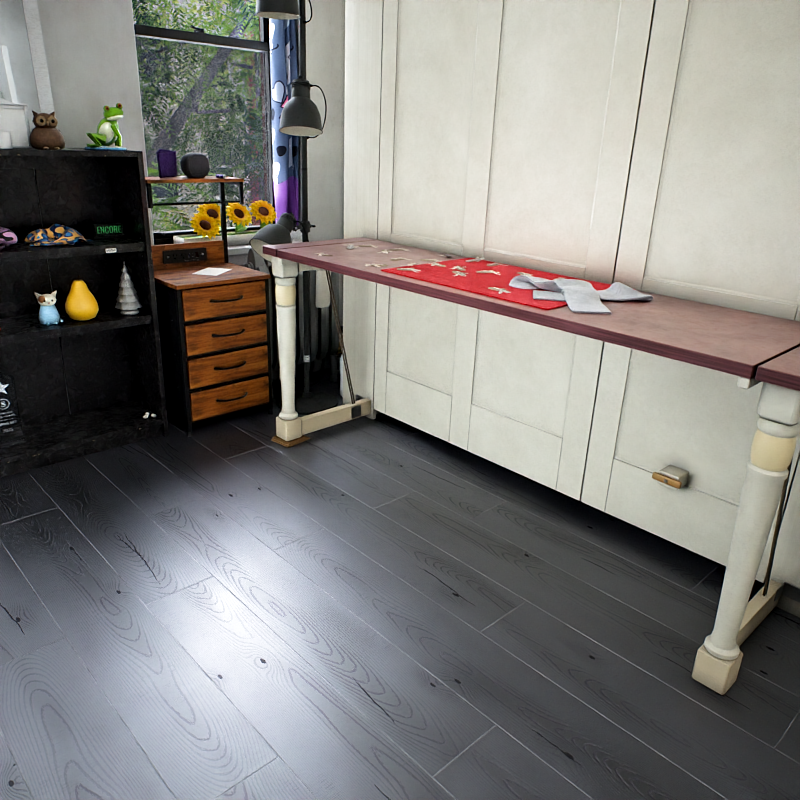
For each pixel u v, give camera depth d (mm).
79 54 2407
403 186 2503
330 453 2609
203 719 1411
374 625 1701
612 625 1733
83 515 2131
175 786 1265
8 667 1526
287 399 2619
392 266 2128
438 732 1401
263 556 1960
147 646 1603
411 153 2438
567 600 1821
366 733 1392
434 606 1778
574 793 1281
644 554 2040
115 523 2095
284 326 2505
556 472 2270
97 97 2486
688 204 1769
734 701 1509
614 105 1847
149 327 2571
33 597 1754
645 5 1730
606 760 1352
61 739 1352
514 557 2001
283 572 1892
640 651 1647
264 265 2967
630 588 1880
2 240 2192
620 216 1905
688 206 1770
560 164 2014
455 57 2205
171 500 2237
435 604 1786
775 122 1583
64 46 2369
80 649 1586
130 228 2493
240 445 2647
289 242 2659
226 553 1967
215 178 2674
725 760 1362
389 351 2766
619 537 2123
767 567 1822
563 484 2260
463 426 2542
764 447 1331
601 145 1906
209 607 1742
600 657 1623
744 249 1693
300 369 3280
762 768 1347
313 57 3033
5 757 1309
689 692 1529
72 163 2427
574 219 2020
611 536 2127
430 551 2014
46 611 1706
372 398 2904
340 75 3154
